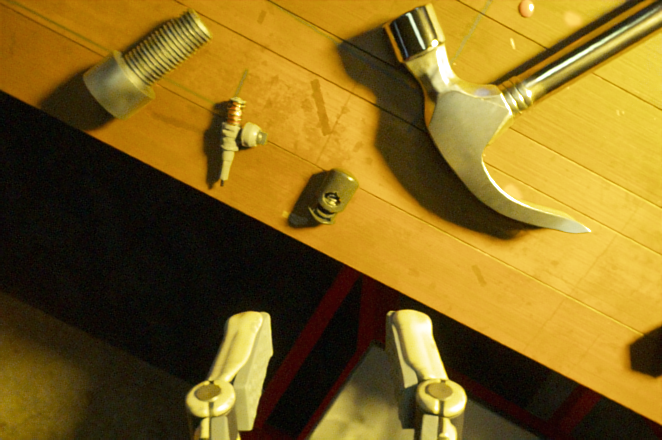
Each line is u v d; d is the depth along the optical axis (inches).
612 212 11.10
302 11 10.58
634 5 10.00
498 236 11.47
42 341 54.00
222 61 11.00
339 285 40.40
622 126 10.62
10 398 56.33
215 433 4.56
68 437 57.03
